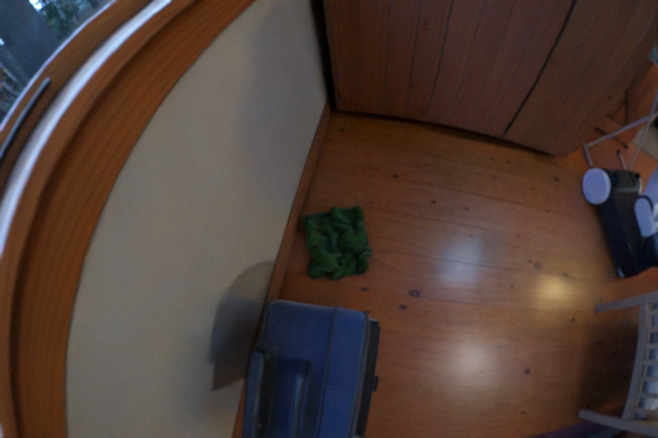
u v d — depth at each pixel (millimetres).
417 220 995
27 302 112
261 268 776
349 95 1055
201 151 414
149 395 299
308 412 326
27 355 95
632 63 282
